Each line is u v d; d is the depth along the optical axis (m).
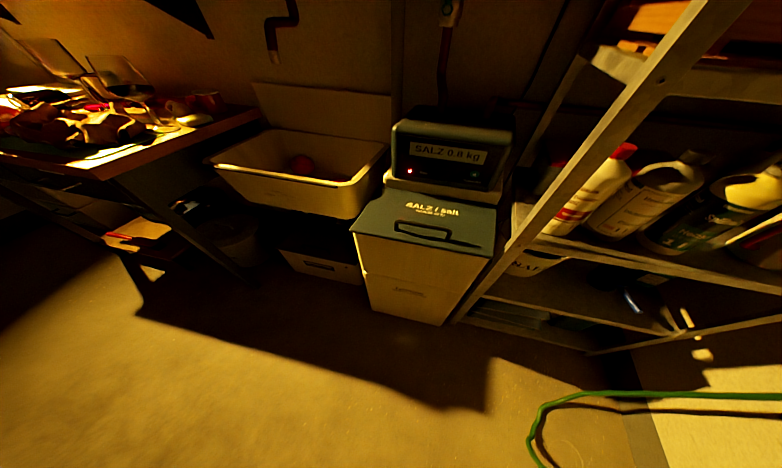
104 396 0.863
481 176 0.585
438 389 0.915
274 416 0.838
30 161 0.558
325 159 0.968
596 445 0.811
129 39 0.788
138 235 1.258
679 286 0.816
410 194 0.690
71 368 0.924
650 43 0.354
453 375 0.952
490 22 0.549
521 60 0.592
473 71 0.635
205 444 0.779
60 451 0.755
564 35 0.538
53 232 1.446
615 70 0.317
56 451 0.755
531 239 0.490
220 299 1.159
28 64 0.978
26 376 0.899
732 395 0.522
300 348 1.007
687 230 0.434
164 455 0.757
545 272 0.843
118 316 1.080
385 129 0.817
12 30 0.865
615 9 0.446
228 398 0.871
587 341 0.990
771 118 0.571
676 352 0.762
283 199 0.785
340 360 0.978
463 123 0.564
